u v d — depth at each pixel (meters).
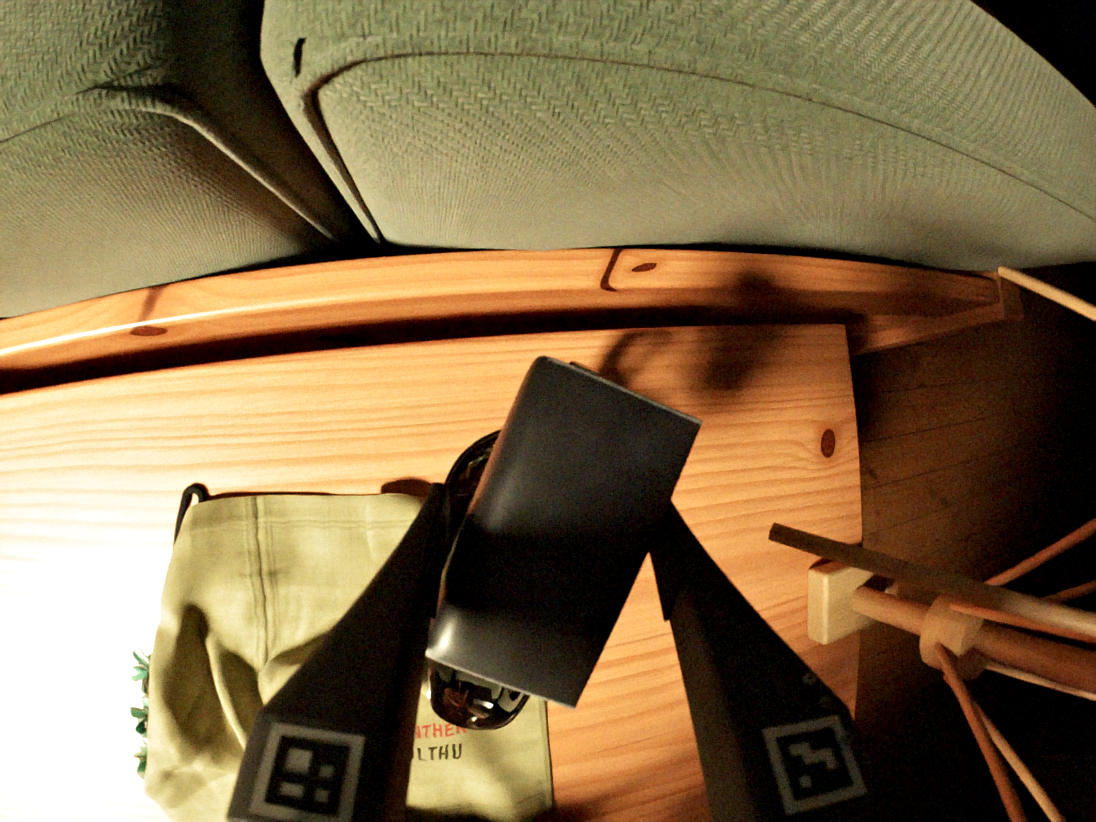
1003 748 0.166
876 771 1.305
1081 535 0.157
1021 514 1.523
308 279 0.266
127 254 0.189
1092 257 0.240
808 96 0.117
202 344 0.307
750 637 0.101
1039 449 1.575
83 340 0.235
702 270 0.319
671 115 0.124
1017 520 1.513
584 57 0.103
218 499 0.243
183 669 0.217
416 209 0.208
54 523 0.220
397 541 0.256
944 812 1.347
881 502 1.317
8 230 0.107
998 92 0.125
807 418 0.332
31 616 0.209
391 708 0.082
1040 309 1.637
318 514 0.260
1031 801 1.137
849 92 0.117
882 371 1.340
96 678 0.219
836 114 0.127
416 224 0.241
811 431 0.332
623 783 0.291
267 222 0.220
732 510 0.315
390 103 0.111
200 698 0.222
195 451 0.247
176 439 0.244
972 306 0.425
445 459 0.278
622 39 0.101
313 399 0.264
